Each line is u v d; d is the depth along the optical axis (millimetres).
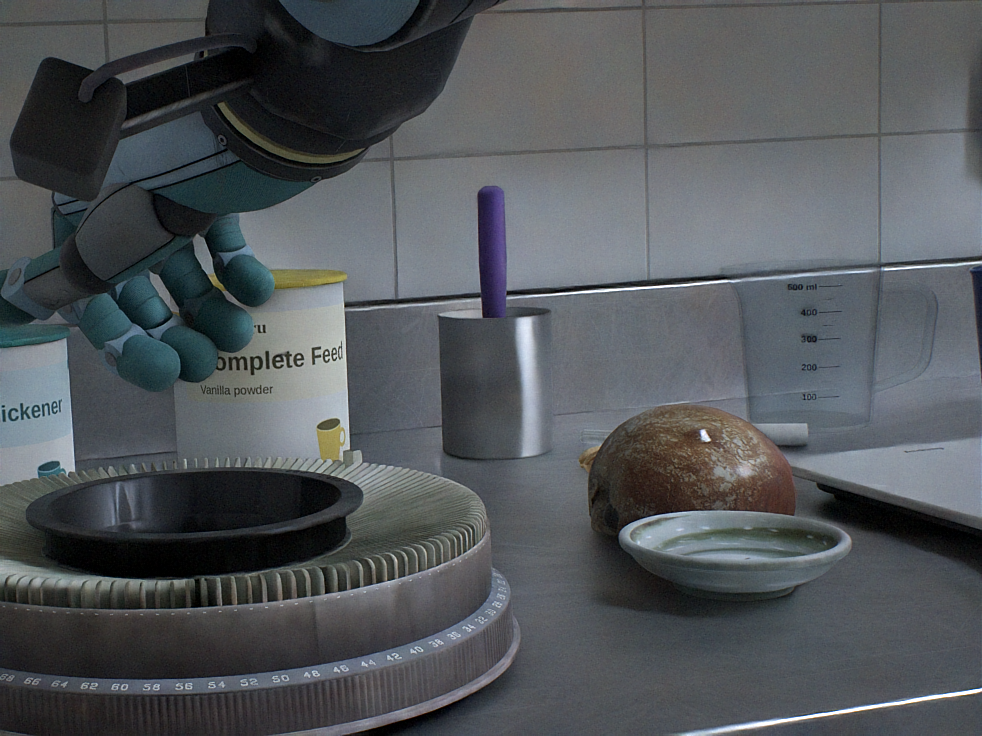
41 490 704
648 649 619
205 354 577
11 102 1057
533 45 1149
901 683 567
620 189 1179
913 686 563
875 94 1226
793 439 1005
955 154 1250
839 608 660
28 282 549
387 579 548
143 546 577
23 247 1070
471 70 1138
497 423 1011
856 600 670
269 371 877
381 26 381
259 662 525
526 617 670
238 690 518
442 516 614
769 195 1212
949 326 1252
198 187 483
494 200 1020
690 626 646
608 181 1176
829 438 1032
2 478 839
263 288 579
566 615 670
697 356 1198
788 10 1198
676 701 560
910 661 590
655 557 672
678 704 557
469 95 1140
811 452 989
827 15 1207
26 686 531
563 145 1163
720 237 1205
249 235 1110
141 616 522
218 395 885
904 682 568
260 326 874
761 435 787
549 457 1015
